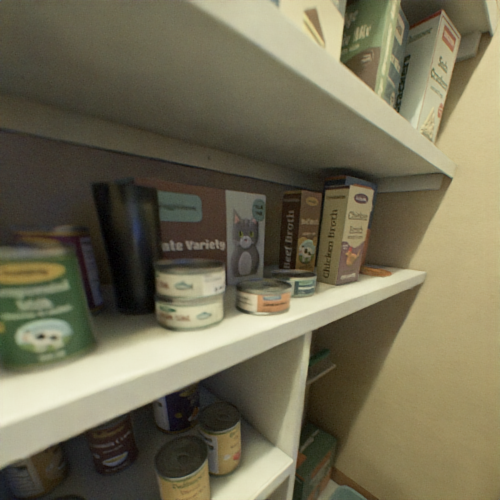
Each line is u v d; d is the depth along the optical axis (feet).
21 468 1.276
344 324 3.464
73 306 0.738
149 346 0.875
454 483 2.955
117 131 1.405
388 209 2.743
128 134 1.444
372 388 3.401
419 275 2.465
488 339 2.414
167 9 0.622
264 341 1.069
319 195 2.132
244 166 2.034
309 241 2.205
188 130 1.460
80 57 0.823
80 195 1.427
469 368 2.577
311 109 1.135
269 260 2.649
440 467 3.023
